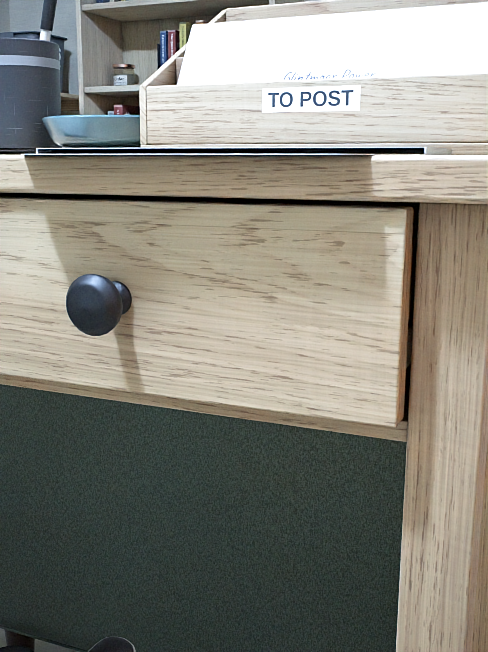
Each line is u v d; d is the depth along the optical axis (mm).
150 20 2766
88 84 2661
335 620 880
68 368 477
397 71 533
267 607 914
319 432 843
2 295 486
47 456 1000
